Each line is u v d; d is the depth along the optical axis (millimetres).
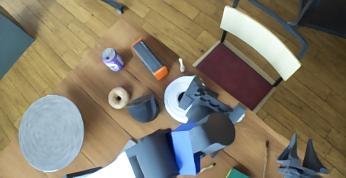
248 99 1243
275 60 1104
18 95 1938
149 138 395
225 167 910
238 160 911
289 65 1028
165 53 1064
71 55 1973
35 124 925
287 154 538
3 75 1999
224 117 401
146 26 1960
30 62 2010
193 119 469
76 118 911
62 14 2103
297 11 1848
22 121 936
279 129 1627
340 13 1597
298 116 1633
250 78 1271
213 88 998
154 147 390
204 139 365
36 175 983
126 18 1136
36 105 947
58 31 2057
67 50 1991
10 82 1983
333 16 1597
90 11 2070
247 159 908
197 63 1345
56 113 927
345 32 1554
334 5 1620
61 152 882
